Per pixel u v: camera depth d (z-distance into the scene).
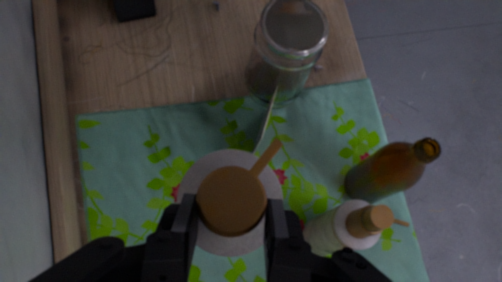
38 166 0.501
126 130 0.622
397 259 0.628
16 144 0.439
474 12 1.882
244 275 0.589
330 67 0.704
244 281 0.587
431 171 1.633
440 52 1.794
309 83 0.689
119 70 0.647
